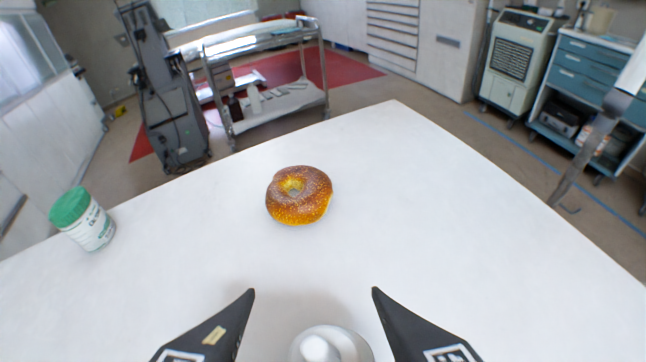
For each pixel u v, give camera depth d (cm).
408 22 218.5
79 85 215.4
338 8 313.1
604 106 30.9
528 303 19.9
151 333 21.5
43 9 213.0
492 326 19.2
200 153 176.8
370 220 31.0
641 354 12.9
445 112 201.5
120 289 25.5
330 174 37.9
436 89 229.8
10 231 93.8
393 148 41.1
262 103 194.9
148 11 120.0
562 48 110.3
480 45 176.1
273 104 190.1
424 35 210.0
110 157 212.8
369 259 27.1
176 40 335.5
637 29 89.3
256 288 25.6
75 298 24.1
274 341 21.2
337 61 323.5
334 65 311.0
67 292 24.7
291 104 185.6
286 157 42.0
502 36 144.8
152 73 143.8
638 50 24.9
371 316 22.3
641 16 84.6
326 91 184.9
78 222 26.2
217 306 24.1
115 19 278.0
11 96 114.3
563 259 22.2
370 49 296.3
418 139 42.3
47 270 27.4
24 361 17.2
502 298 21.0
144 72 135.2
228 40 211.3
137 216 35.2
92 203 28.9
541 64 136.0
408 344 8.3
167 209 35.8
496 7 156.9
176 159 171.0
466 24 163.8
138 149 214.1
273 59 367.3
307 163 40.3
